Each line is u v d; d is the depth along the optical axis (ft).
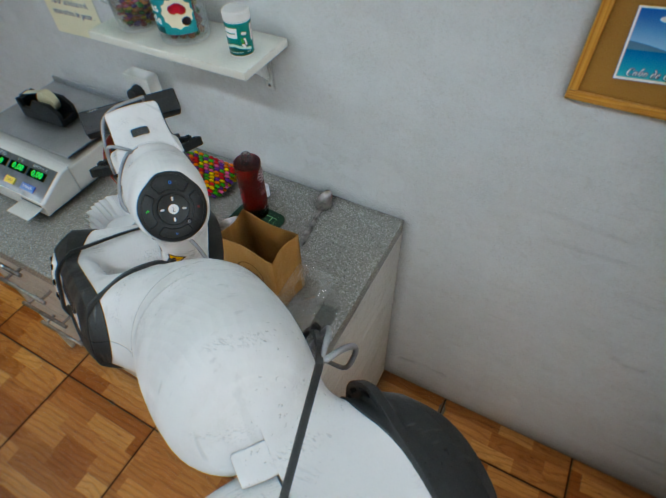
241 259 3.096
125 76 3.955
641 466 4.654
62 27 4.262
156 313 0.953
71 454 5.414
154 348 0.871
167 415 0.778
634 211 2.806
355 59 3.012
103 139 1.852
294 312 3.281
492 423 5.482
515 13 2.373
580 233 3.100
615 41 2.218
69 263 1.509
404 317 4.867
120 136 1.829
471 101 2.824
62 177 3.914
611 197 2.815
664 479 4.616
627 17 2.130
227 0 3.177
